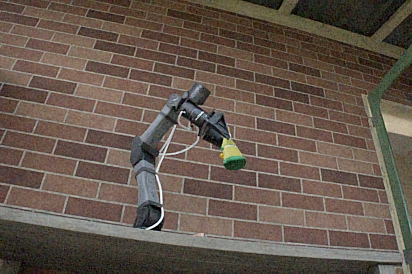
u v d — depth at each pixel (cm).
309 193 168.1
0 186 127.8
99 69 175.2
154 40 198.6
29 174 134.2
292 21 243.3
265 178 166.0
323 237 156.2
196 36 210.6
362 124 207.9
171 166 155.6
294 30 244.3
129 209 138.7
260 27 234.6
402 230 168.2
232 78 198.3
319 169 178.4
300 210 161.2
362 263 93.1
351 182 179.5
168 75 186.0
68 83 164.9
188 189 151.5
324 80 221.4
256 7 240.6
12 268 104.3
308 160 179.8
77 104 159.6
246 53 214.5
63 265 107.6
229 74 199.5
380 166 192.3
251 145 174.9
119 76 176.3
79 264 104.4
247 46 218.7
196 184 154.0
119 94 169.9
